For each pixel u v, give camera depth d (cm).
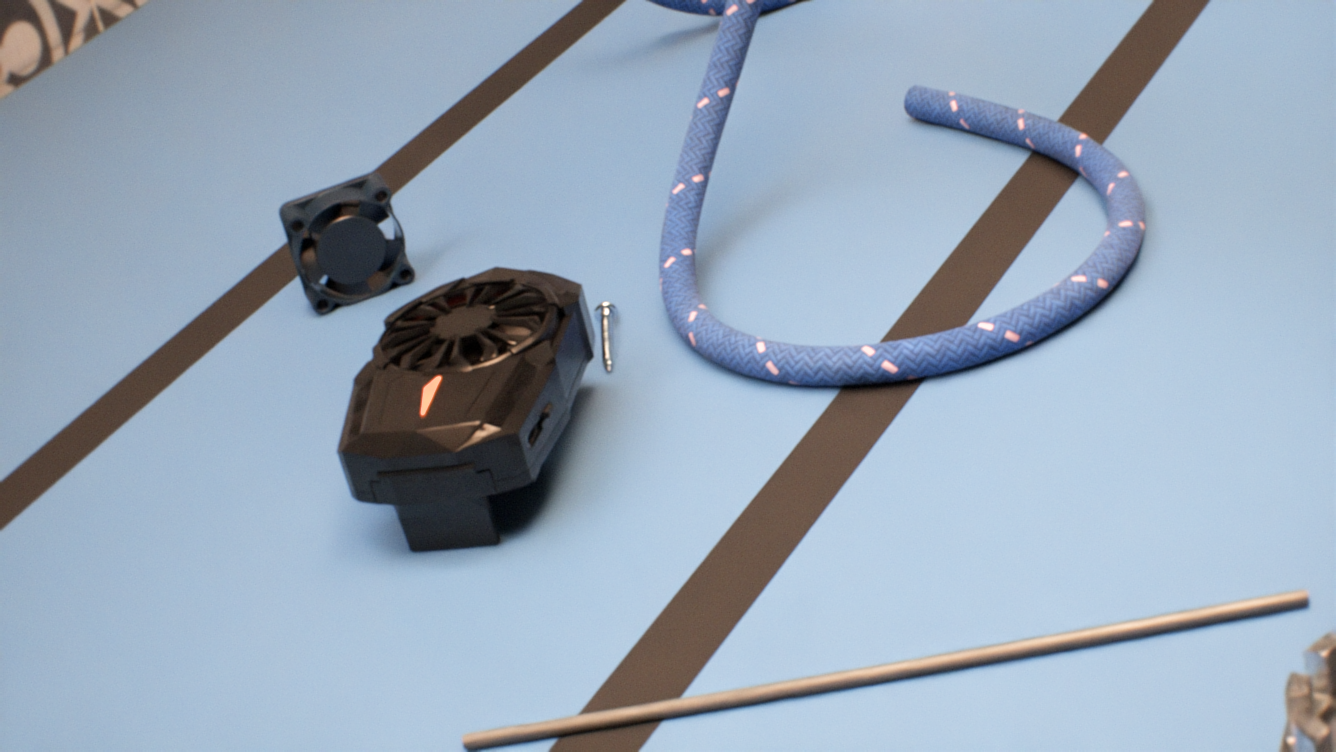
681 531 57.7
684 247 67.8
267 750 53.5
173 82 94.1
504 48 89.0
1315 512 52.6
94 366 72.9
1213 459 55.3
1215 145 69.3
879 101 77.2
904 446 58.8
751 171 74.7
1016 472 56.7
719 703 51.0
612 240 72.5
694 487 59.3
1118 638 50.1
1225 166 68.0
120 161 87.8
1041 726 48.4
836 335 64.4
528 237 74.0
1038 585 52.6
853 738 49.4
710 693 51.2
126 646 58.5
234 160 85.2
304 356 70.3
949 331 61.1
